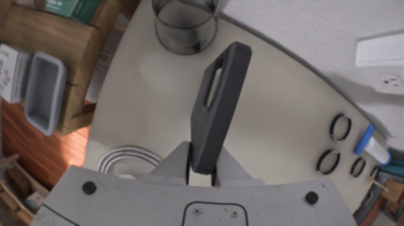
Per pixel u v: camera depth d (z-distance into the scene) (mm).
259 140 266
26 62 168
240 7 202
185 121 256
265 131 264
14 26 174
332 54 183
